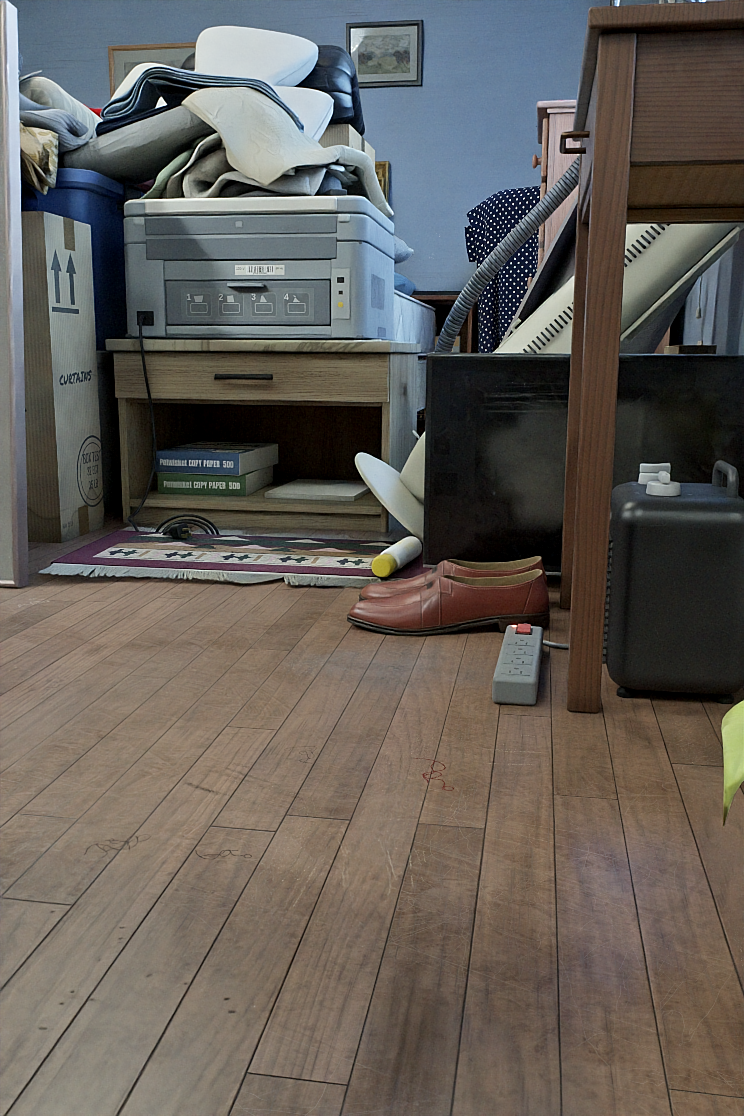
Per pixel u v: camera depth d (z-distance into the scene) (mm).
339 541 2066
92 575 1721
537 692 1178
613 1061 561
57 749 997
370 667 1267
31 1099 529
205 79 2225
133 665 1268
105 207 2323
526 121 4646
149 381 2235
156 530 2116
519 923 697
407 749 1004
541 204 2258
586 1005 610
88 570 1757
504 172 4705
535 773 949
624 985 629
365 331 2164
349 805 878
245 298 2174
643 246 1789
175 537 2048
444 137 4718
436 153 4738
